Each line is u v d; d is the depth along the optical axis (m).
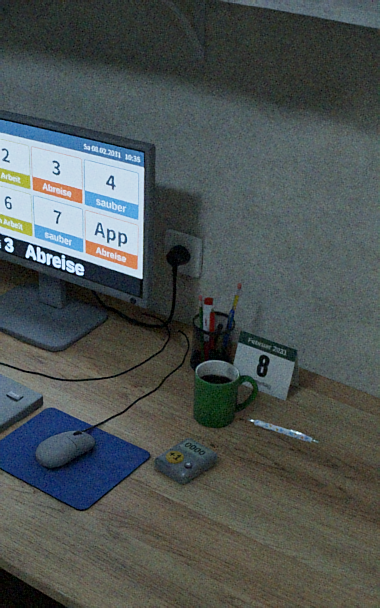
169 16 1.716
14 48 2.013
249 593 1.358
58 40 1.922
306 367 1.845
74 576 1.414
